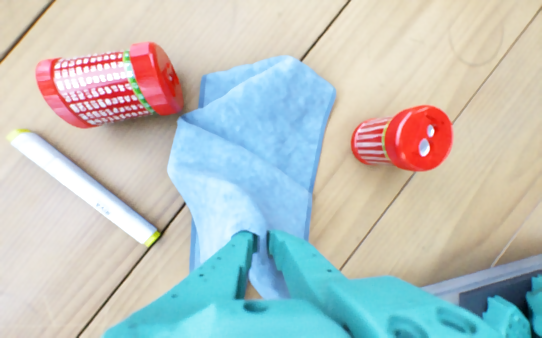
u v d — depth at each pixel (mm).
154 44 133
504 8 218
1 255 161
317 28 186
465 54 216
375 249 220
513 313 194
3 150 154
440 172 225
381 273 224
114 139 167
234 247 79
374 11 194
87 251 171
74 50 156
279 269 91
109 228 173
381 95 204
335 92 184
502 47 223
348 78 196
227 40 174
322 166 200
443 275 240
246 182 159
